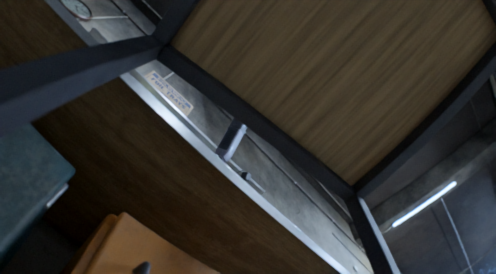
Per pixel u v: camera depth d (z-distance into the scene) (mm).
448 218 3981
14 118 144
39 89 157
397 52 447
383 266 381
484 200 3792
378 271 383
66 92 202
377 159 556
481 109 3008
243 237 644
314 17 429
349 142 539
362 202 542
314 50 456
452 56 439
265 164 2690
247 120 489
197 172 557
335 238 2976
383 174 535
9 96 132
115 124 511
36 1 391
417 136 495
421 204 3334
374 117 511
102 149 541
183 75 453
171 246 397
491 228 4163
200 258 693
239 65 475
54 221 670
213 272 423
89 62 228
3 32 415
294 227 637
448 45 430
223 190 576
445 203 3812
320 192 3724
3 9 392
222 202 592
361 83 480
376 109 502
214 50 464
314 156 550
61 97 198
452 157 3297
